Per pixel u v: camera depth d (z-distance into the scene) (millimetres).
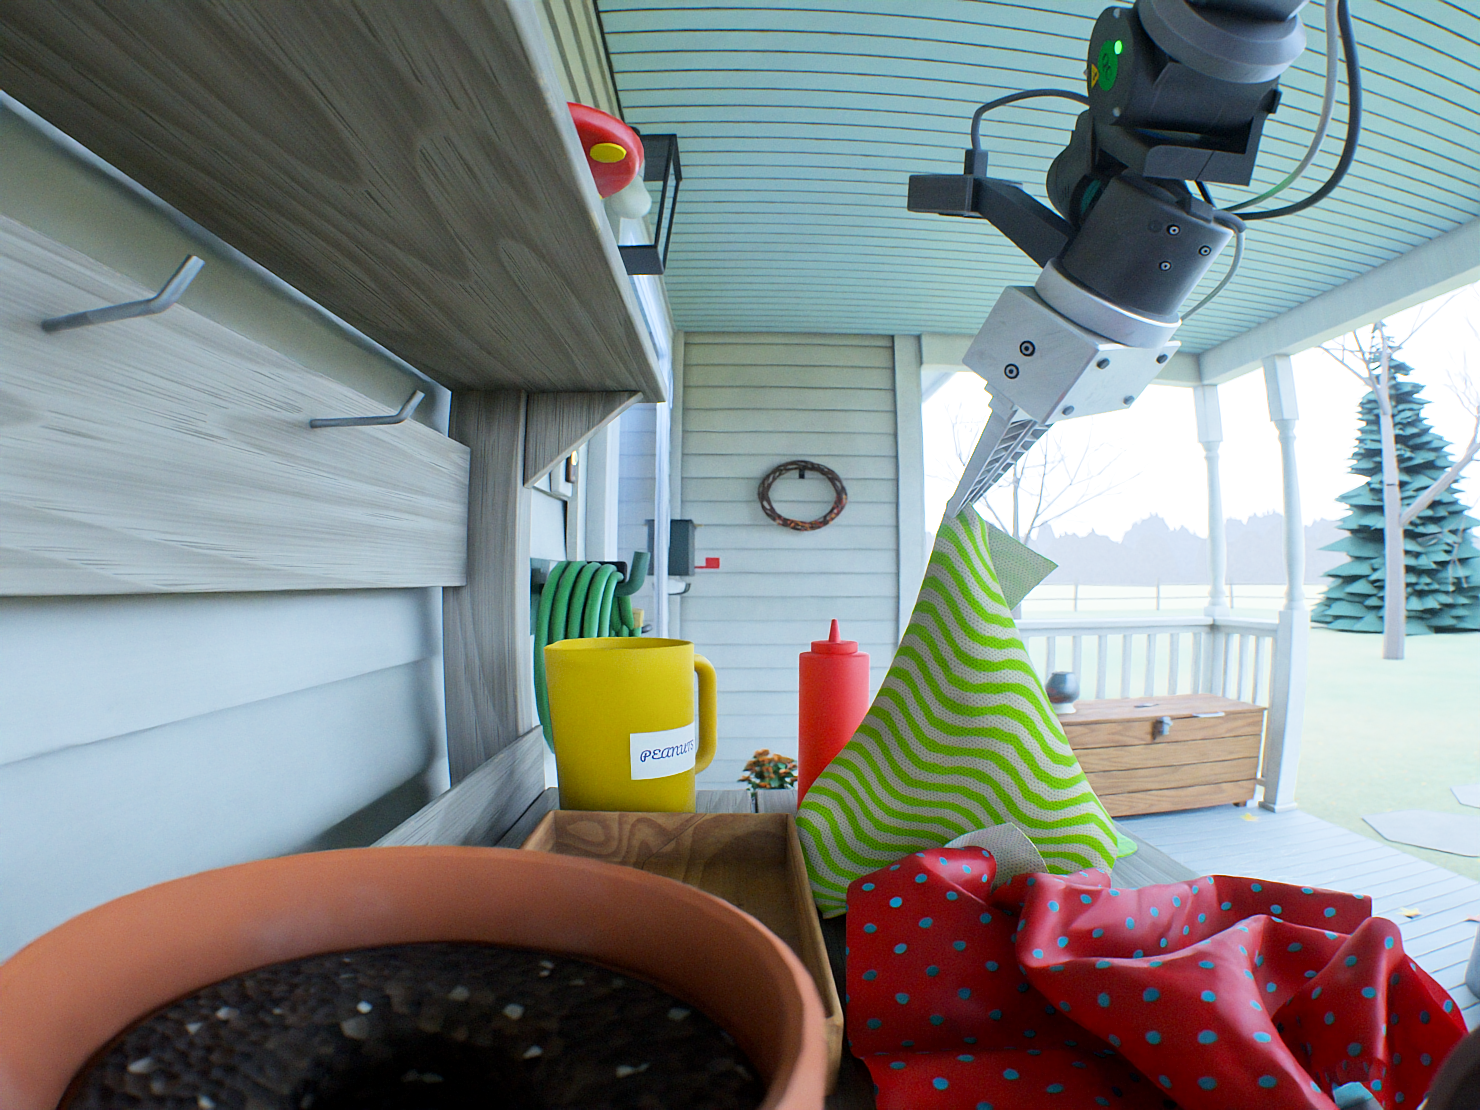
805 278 2400
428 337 452
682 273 2354
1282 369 2456
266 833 350
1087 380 287
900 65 1207
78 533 195
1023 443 380
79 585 195
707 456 2976
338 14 145
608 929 171
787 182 1731
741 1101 110
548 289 382
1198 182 269
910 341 2983
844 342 2995
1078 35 1046
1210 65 167
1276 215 226
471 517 597
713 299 2605
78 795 224
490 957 164
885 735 425
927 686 409
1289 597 2464
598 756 497
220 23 136
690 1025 138
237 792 333
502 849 180
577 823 458
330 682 454
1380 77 948
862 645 2972
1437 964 1132
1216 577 2983
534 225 302
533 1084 123
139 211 238
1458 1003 958
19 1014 75
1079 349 274
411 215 281
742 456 2980
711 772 2939
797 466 2924
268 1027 116
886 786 424
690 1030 136
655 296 1819
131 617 266
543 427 613
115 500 213
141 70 146
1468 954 1129
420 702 595
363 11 146
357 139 215
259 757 360
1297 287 2105
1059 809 379
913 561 2959
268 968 142
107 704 244
